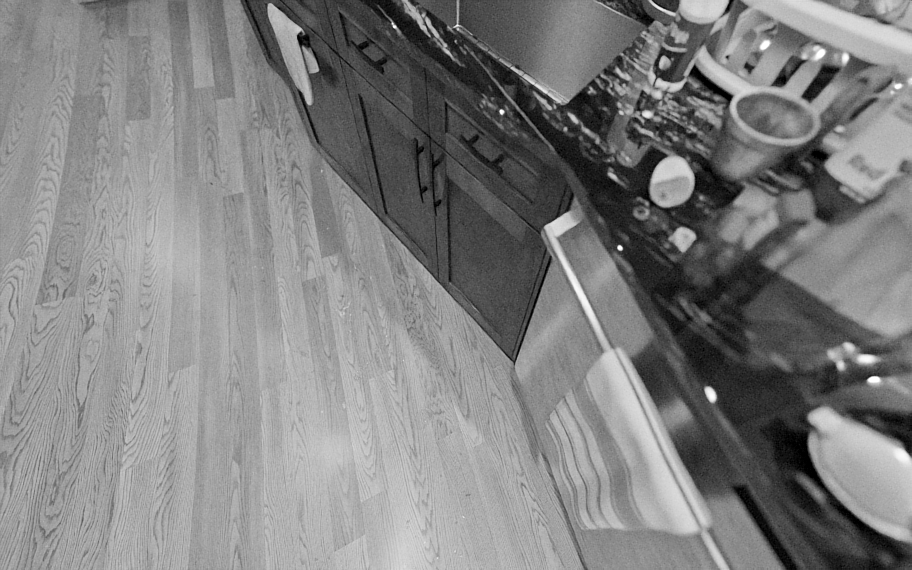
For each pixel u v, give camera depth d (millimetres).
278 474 1199
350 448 1240
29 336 1395
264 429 1261
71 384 1321
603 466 614
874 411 422
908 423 405
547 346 926
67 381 1325
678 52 638
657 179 531
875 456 376
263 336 1416
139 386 1320
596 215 549
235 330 1424
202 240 1611
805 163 599
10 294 1465
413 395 1330
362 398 1318
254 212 1696
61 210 1646
